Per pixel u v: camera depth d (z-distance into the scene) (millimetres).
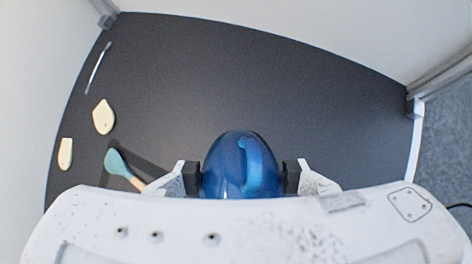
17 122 301
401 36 249
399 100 361
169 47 456
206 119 406
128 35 488
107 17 480
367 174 342
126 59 469
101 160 418
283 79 404
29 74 310
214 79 422
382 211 63
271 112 393
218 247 58
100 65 481
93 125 442
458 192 826
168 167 395
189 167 120
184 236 62
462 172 852
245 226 66
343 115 373
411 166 330
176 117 415
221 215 72
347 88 383
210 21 458
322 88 390
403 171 329
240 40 435
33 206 368
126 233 59
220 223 68
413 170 327
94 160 421
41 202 406
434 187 900
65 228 53
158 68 447
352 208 68
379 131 356
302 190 114
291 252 54
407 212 58
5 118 257
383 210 63
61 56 402
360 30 297
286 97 395
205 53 439
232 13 407
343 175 349
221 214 72
